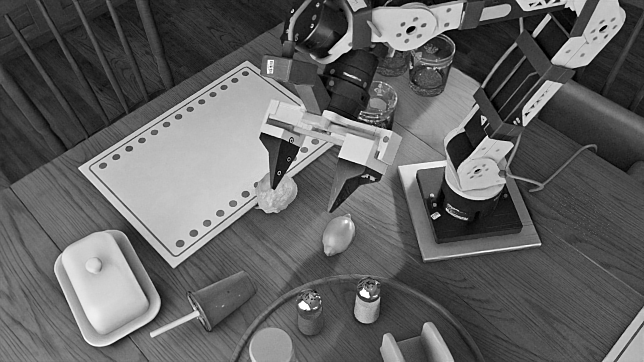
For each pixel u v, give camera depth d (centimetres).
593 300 91.6
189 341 88.8
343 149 64.8
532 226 98.4
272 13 255.8
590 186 104.4
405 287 88.2
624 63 233.2
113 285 87.8
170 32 249.5
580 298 91.8
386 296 88.2
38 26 230.1
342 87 66.2
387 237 99.0
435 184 102.0
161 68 158.5
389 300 87.8
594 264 95.3
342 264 96.1
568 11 72.3
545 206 102.1
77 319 89.5
